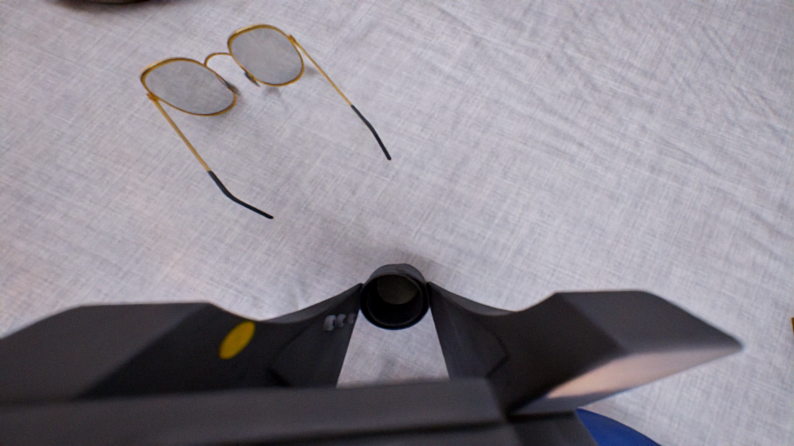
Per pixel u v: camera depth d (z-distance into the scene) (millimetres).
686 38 176
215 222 143
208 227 142
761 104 168
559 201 151
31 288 133
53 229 140
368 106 159
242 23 169
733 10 182
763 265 146
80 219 141
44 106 154
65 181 145
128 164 148
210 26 168
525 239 146
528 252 144
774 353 137
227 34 167
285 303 135
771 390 133
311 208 146
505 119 160
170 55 163
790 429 130
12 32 163
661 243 147
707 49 175
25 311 131
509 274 141
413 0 176
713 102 167
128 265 137
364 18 172
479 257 143
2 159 146
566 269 143
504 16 176
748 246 148
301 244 142
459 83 165
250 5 172
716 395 132
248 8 171
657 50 174
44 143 149
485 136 158
